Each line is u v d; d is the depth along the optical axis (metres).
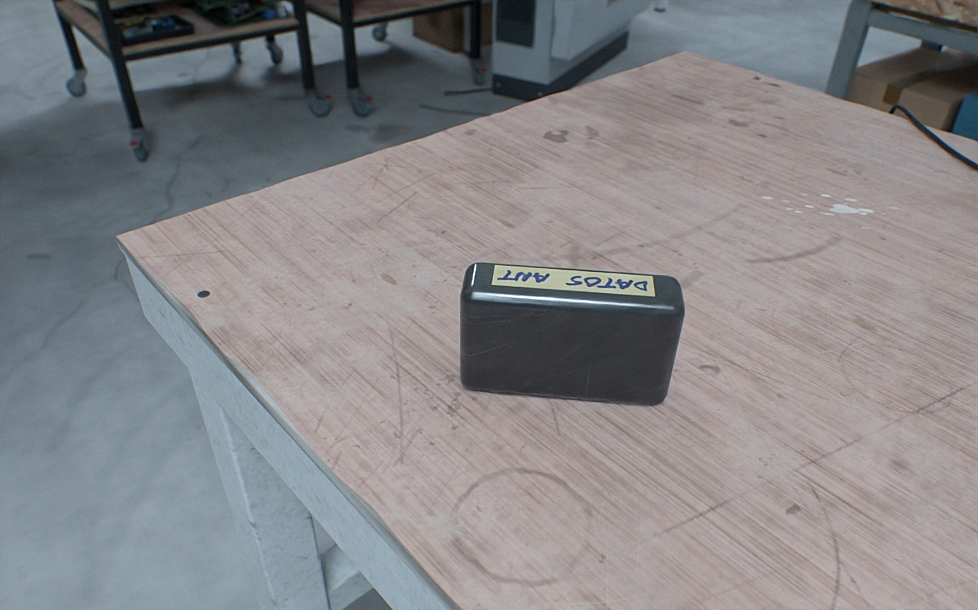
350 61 2.737
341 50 3.486
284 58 3.381
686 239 0.613
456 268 0.572
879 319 0.531
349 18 2.653
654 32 3.808
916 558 0.372
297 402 0.452
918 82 2.164
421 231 0.615
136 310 1.865
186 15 2.654
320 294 0.542
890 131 0.799
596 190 0.679
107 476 1.442
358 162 0.715
